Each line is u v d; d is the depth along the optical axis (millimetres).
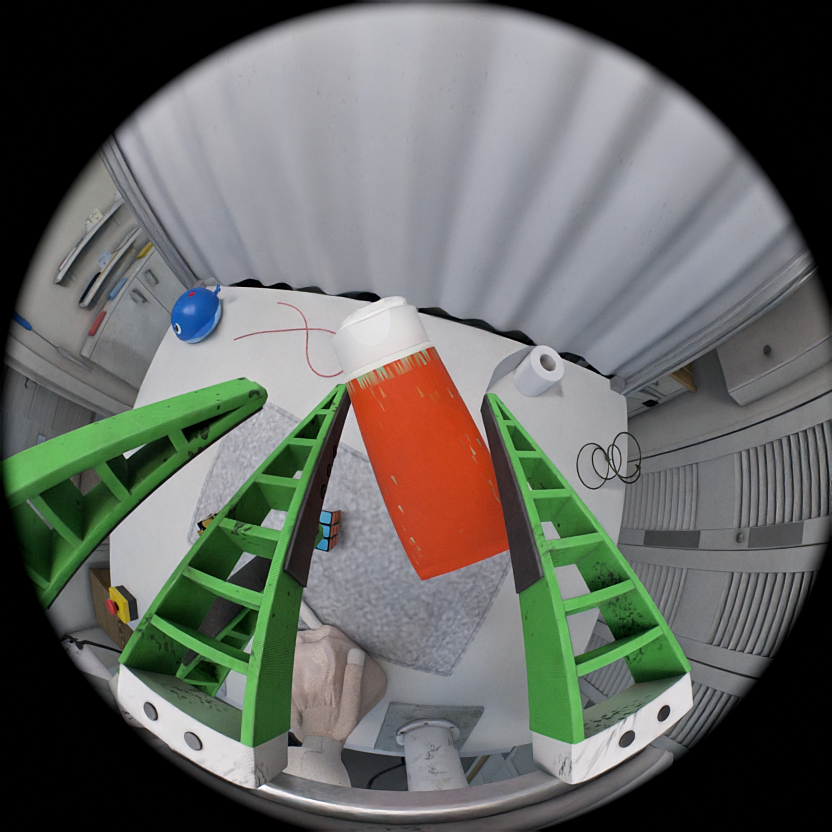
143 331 699
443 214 290
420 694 297
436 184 240
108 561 523
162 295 745
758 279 104
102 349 472
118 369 596
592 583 56
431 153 194
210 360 426
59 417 603
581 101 79
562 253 296
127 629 366
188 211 247
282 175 230
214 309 412
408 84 102
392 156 204
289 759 68
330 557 359
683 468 673
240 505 56
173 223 276
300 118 135
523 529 61
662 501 744
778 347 186
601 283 303
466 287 416
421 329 86
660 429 841
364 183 259
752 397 345
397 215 293
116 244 370
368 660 289
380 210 295
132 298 561
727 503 412
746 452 375
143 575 274
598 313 364
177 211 234
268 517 363
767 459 275
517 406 461
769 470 260
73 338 321
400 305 80
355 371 82
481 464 99
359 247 385
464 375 467
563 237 264
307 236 350
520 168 190
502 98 109
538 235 281
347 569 357
